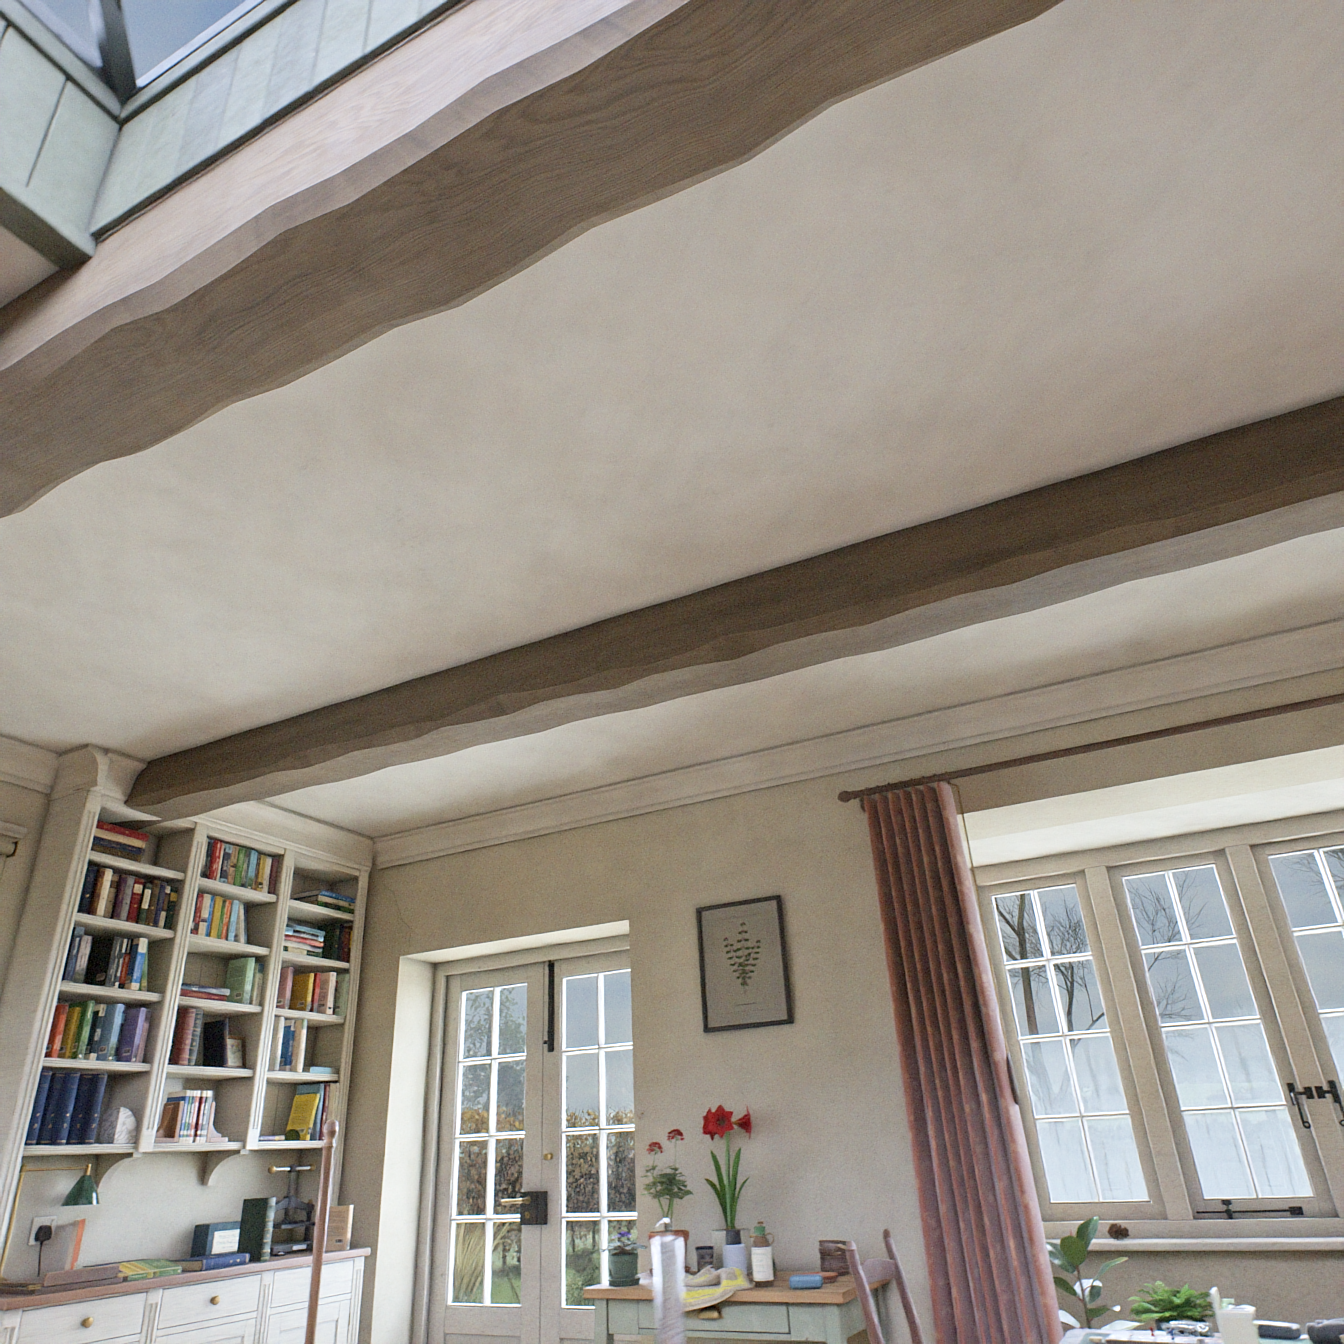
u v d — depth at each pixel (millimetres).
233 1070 4048
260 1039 4182
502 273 1537
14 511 2073
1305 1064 3648
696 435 2290
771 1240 3480
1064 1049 4092
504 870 4661
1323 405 2274
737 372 2110
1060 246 1848
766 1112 3657
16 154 1649
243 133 1582
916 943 3466
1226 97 1594
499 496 2468
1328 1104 3572
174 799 3816
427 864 4903
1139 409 2276
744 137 1348
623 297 1912
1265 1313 3423
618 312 1946
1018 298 1958
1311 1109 3590
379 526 2561
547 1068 4491
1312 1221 3472
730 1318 2994
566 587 2876
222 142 1606
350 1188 4394
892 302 1953
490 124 1321
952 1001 3359
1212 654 3428
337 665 3259
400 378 2083
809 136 1624
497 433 2254
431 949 4689
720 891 4088
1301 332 2076
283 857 4540
